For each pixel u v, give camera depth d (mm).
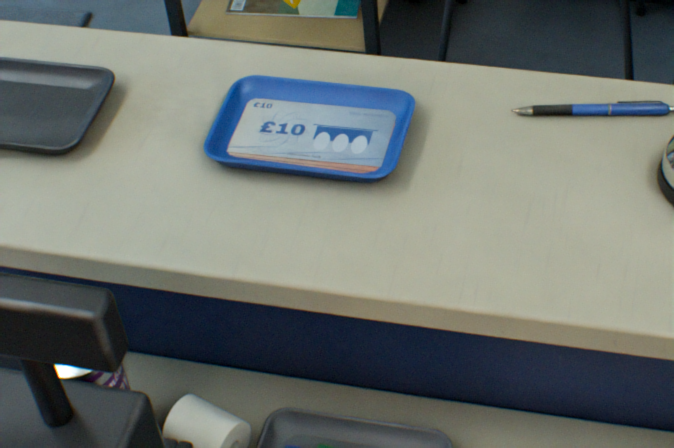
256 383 1116
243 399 1104
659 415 1049
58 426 867
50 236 984
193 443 1027
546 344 1015
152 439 902
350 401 1097
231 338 1103
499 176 1011
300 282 937
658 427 1061
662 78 2782
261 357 1113
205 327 1100
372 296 926
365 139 1043
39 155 1055
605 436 1057
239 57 1140
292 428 1071
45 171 1040
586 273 931
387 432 1058
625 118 1055
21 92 1113
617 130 1044
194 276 953
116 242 976
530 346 1021
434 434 1049
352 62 1127
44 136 1067
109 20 3042
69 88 1113
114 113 1091
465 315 916
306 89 1084
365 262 949
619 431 1060
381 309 932
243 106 1081
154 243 974
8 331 789
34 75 1124
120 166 1041
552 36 2911
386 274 939
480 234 965
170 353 1140
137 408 878
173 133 1068
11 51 1165
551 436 1060
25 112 1092
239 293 956
